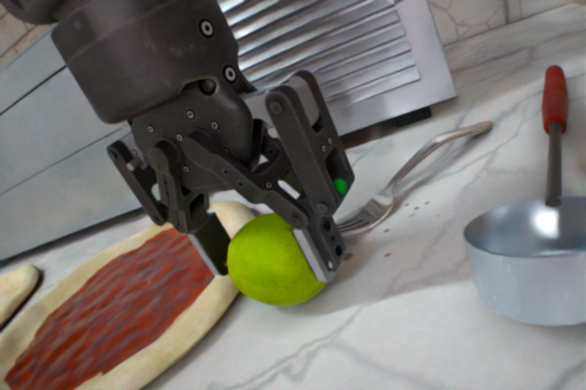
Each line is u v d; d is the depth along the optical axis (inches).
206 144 6.82
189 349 9.27
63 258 21.95
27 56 17.73
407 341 7.04
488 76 17.92
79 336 12.19
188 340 9.19
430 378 6.16
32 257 25.90
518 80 15.87
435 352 6.56
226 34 6.58
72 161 20.31
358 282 9.14
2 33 35.87
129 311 12.23
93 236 23.20
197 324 9.45
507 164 10.70
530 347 5.79
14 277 21.63
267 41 15.17
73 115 18.87
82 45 5.56
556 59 16.16
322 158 6.36
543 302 5.08
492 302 5.88
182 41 5.84
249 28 15.12
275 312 9.47
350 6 14.08
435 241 9.21
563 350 5.46
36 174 21.40
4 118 19.88
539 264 4.94
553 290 4.95
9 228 24.30
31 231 23.89
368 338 7.51
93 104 6.33
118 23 5.40
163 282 13.05
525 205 7.27
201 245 9.35
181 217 8.94
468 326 6.71
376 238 10.40
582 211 6.64
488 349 6.13
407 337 7.12
